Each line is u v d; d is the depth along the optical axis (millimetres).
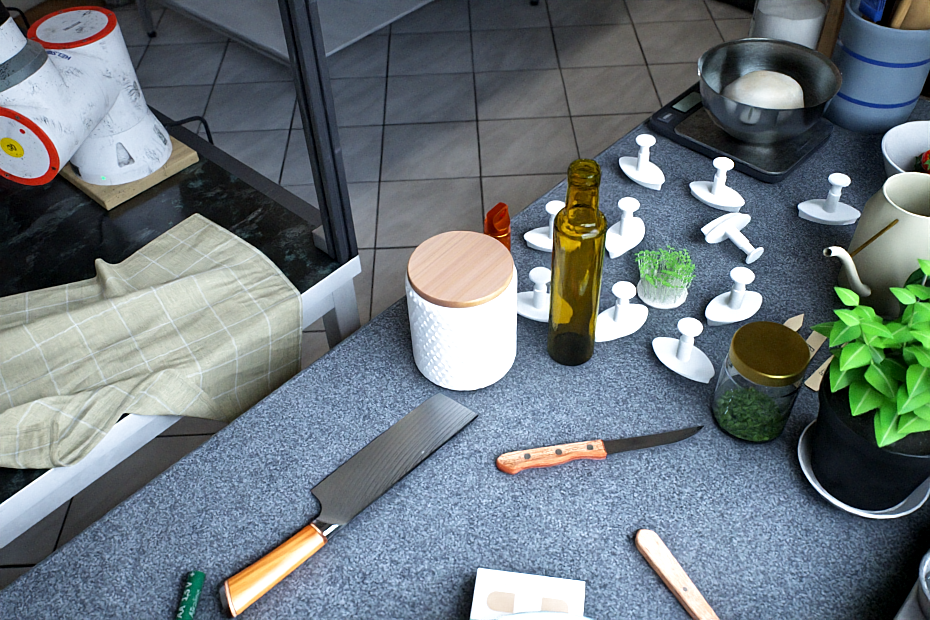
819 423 741
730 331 917
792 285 964
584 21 3221
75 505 1792
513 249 1023
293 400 871
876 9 1059
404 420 845
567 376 881
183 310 1077
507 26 3214
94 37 1119
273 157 2662
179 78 3026
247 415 859
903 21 1073
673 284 931
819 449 752
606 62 3002
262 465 816
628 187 1101
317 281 1109
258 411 862
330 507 771
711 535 747
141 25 3323
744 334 775
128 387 971
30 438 933
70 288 1114
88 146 1212
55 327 1039
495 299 791
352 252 1132
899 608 695
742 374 758
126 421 965
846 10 1102
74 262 1152
